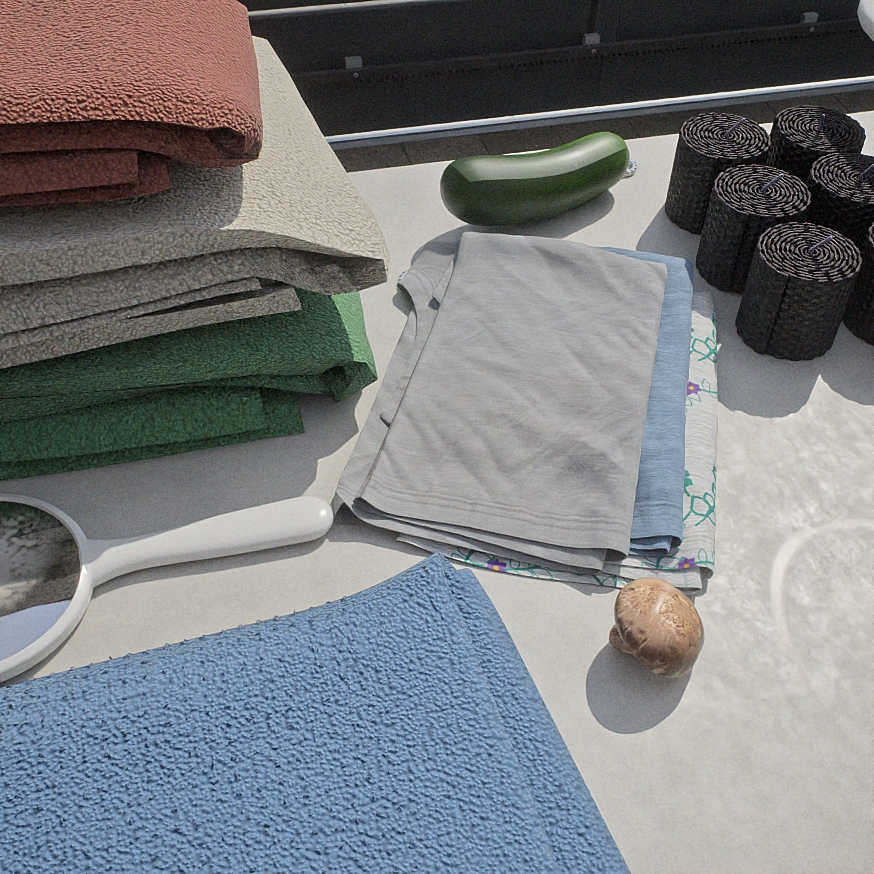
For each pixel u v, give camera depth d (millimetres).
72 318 548
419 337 684
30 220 551
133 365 581
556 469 596
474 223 749
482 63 2208
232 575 563
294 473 613
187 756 472
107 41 548
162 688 493
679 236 778
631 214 795
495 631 524
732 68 2399
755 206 699
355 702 491
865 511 606
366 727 483
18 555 552
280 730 481
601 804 484
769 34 2333
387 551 577
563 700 519
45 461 606
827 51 2432
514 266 707
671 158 848
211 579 561
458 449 607
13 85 516
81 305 549
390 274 738
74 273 540
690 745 505
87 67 531
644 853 469
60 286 548
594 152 775
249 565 568
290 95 686
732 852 471
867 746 507
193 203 563
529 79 2291
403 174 822
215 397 614
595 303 683
